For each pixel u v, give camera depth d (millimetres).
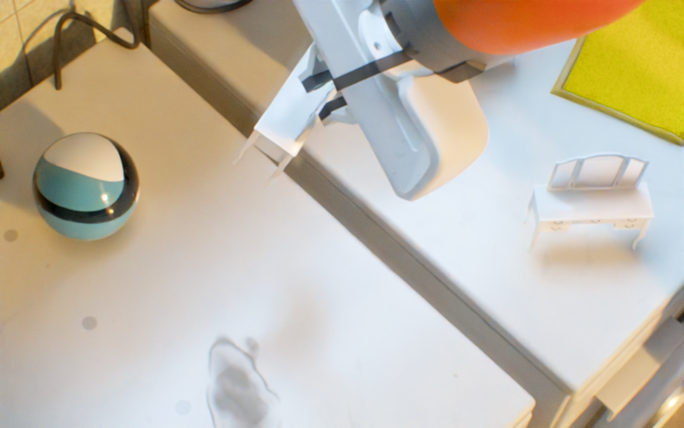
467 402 1091
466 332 1195
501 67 1276
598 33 1300
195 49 1268
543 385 1143
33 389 1073
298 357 1104
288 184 1192
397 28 806
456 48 781
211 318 1118
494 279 1154
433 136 845
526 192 1203
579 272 1162
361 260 1156
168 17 1285
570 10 705
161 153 1202
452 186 1201
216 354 1101
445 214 1185
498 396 1096
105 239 1152
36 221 1157
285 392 1087
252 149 1210
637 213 1124
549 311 1140
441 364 1108
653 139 1243
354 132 1226
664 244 1183
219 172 1195
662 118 1248
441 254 1164
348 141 1220
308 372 1098
